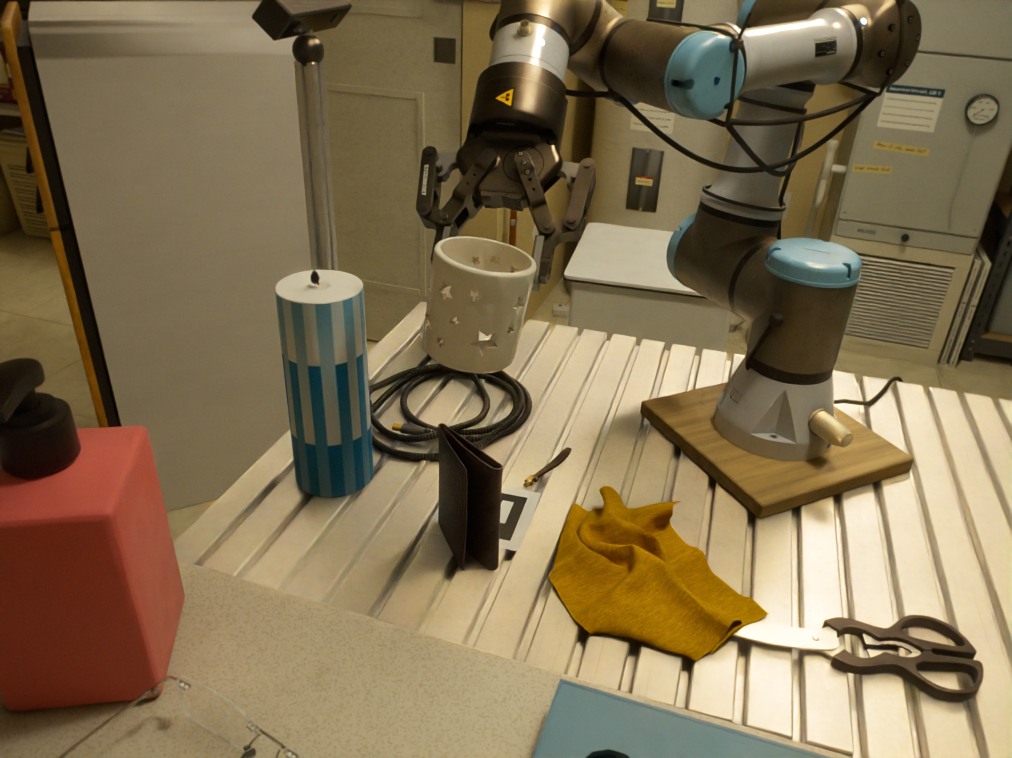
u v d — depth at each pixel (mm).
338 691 427
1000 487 826
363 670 440
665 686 584
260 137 1638
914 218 2617
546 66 611
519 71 597
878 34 671
